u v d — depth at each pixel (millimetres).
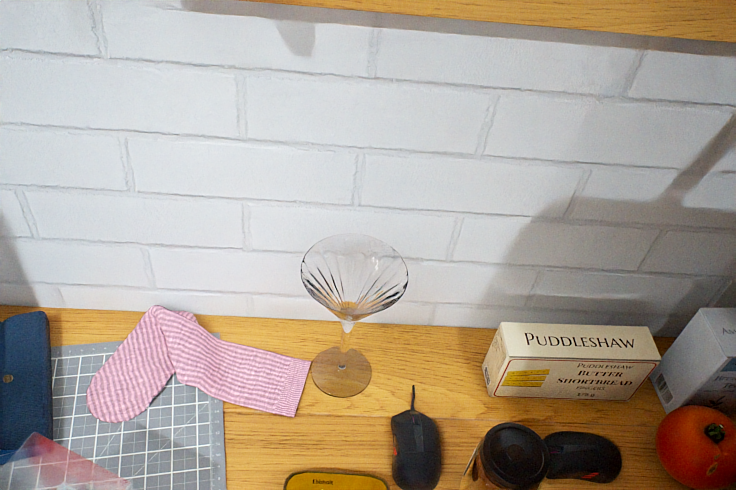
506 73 561
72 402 695
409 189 656
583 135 610
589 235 708
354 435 703
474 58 550
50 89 567
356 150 620
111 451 662
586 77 565
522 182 651
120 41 535
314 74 560
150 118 590
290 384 733
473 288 770
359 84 567
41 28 526
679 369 733
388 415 724
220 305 788
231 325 787
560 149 622
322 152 621
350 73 559
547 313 807
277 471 667
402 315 807
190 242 708
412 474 654
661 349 825
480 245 717
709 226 700
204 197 661
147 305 786
